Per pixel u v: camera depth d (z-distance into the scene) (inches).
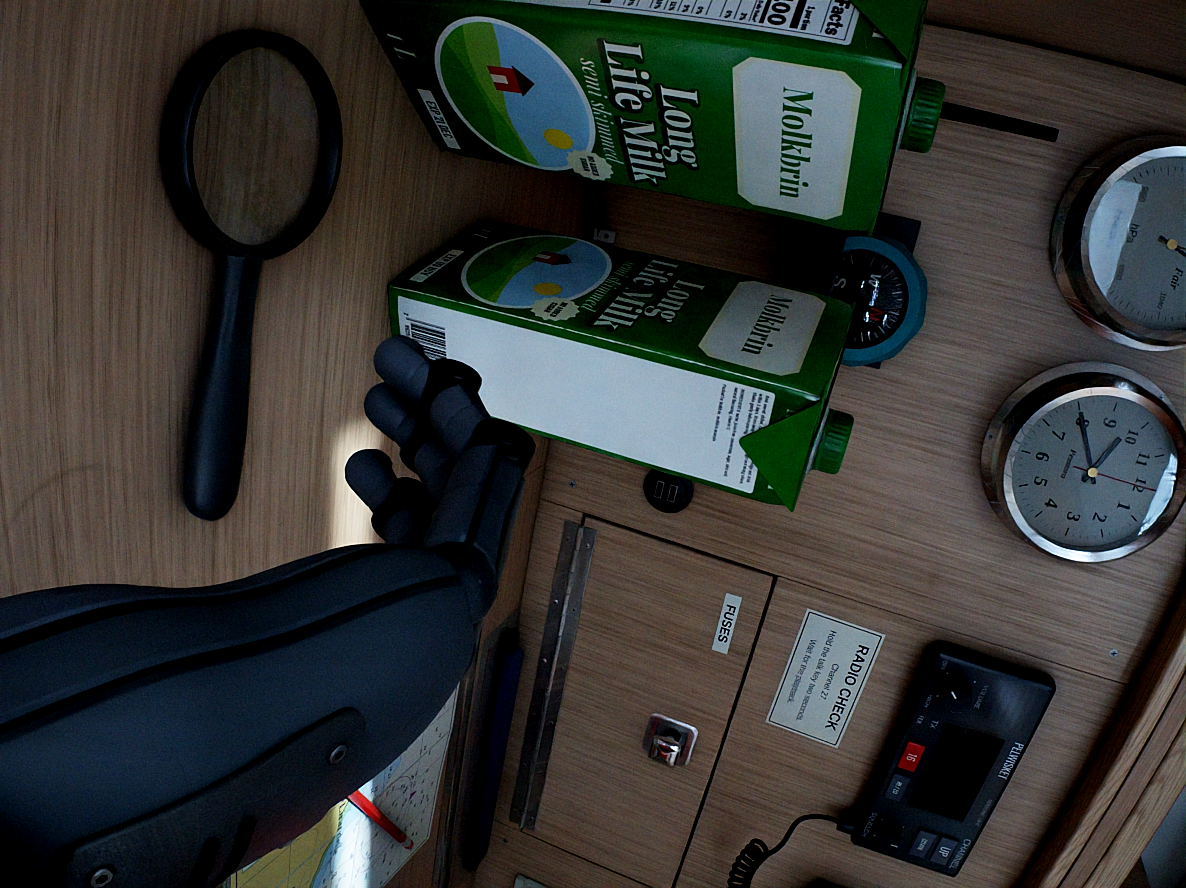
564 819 26.76
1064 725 19.71
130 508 9.28
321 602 3.65
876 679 21.36
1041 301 17.46
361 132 11.35
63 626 2.67
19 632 2.56
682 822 24.98
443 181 13.86
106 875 2.59
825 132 9.60
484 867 28.98
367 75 11.04
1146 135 15.66
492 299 12.79
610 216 20.71
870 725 21.77
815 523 20.87
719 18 8.82
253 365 10.71
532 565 24.45
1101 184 15.22
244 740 3.08
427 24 10.27
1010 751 19.66
